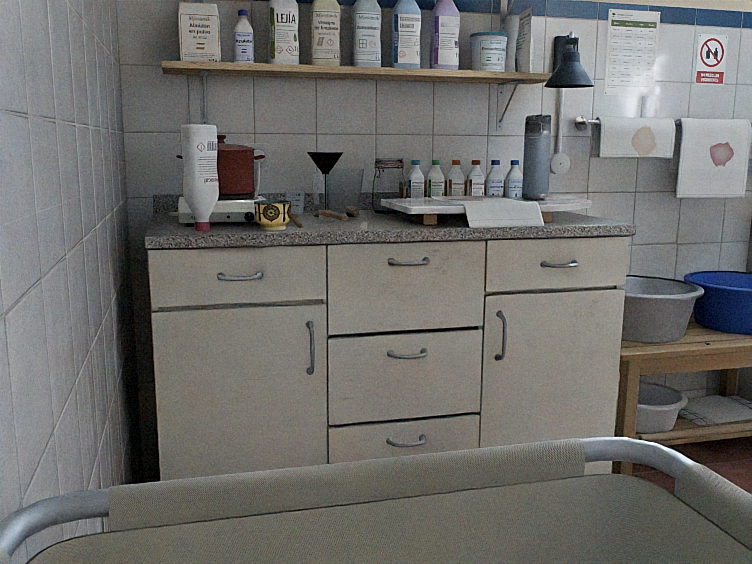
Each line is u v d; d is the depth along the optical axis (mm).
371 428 2017
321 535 633
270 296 1876
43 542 857
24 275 824
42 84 977
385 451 2041
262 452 1951
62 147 1117
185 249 1800
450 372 2046
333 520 633
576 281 2092
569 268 2078
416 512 652
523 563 691
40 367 887
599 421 2202
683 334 2446
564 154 2602
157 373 1841
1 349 708
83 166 1341
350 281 1922
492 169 2490
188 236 1772
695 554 626
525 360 2098
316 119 2392
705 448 2736
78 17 1355
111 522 588
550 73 2351
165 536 597
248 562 620
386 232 1896
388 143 2466
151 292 1799
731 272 2794
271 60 2192
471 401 2080
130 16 2193
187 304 1827
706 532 611
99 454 1389
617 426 2359
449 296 2001
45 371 916
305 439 1975
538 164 2180
